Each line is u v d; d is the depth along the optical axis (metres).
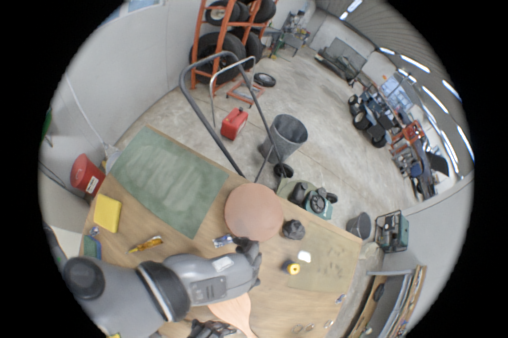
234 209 0.285
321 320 0.253
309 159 1.650
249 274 0.139
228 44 1.036
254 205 0.300
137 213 0.257
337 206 1.515
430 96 1.652
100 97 0.507
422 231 0.897
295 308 0.266
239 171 0.698
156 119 1.270
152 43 0.643
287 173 1.349
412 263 0.796
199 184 0.321
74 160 0.438
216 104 1.581
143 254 0.225
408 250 1.021
